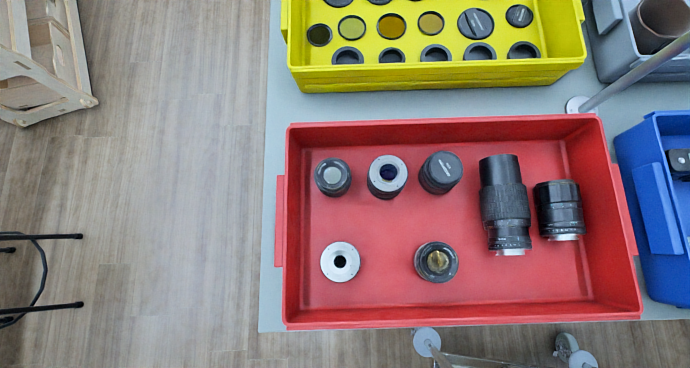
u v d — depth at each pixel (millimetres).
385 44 619
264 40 1461
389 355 1155
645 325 1171
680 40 398
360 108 595
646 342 1158
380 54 598
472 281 517
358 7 639
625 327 1170
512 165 493
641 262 522
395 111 593
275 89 606
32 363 1158
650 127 494
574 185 488
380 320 427
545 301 507
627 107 591
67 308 1147
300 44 608
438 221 540
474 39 617
